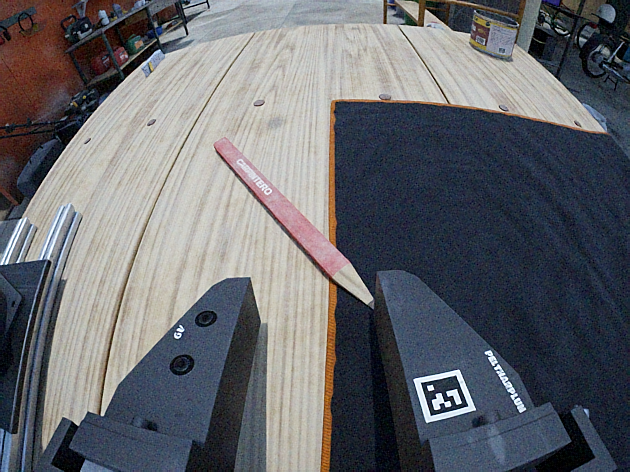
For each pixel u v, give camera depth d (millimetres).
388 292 99
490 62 301
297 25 2949
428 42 337
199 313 94
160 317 146
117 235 183
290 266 158
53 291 154
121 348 135
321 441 106
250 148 218
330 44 338
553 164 184
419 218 166
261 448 105
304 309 143
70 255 178
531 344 115
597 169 179
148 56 3256
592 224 148
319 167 198
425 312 88
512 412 50
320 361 128
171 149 233
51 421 103
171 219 185
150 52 3389
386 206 173
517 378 59
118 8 2285
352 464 97
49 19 1515
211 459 52
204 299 101
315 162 201
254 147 218
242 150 218
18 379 95
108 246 178
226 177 202
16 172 1608
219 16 4078
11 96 1383
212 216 183
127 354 133
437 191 177
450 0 1207
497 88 257
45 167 1614
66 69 1985
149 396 62
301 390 121
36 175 1522
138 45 2532
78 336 139
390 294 98
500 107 231
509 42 289
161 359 75
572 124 220
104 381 125
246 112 250
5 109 1353
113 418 53
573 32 1268
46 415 104
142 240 178
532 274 137
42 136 1876
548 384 100
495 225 158
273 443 106
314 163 201
